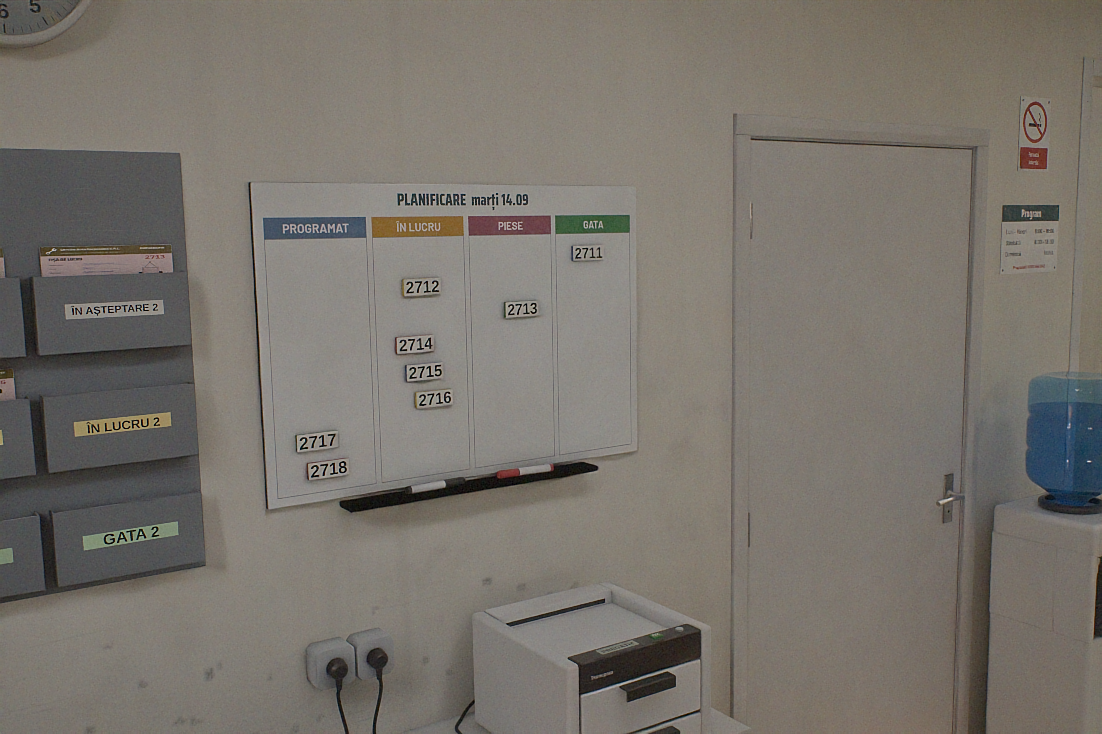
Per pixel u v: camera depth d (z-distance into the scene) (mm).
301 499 2097
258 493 2062
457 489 2238
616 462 2540
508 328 2320
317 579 2147
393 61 2125
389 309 2159
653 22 2469
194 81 1918
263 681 2106
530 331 2352
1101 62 3479
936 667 3327
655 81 2490
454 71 2201
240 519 2047
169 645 1996
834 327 2914
